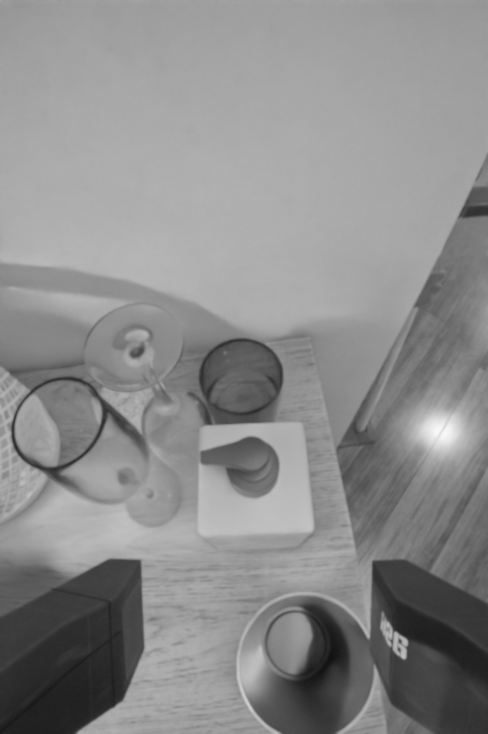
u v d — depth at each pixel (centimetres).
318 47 21.4
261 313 44.1
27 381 47.9
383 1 19.2
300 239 35.0
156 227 32.3
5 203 28.6
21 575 38.1
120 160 26.8
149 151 26.5
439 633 7.3
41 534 39.8
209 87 23.1
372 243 36.1
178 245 34.3
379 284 41.5
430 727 7.2
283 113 25.0
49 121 23.7
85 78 21.8
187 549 38.2
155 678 33.5
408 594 8.3
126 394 42.0
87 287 37.7
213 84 23.0
